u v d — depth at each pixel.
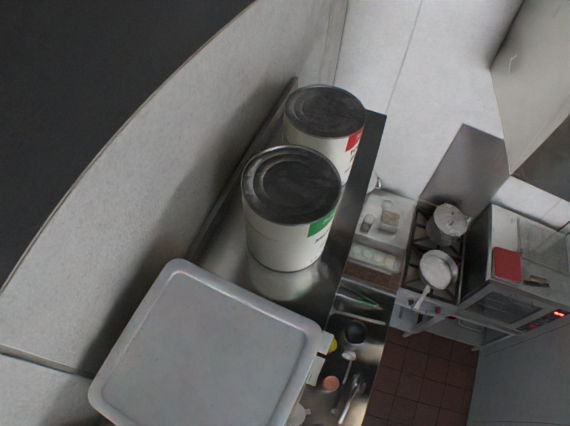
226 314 0.395
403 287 1.876
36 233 0.249
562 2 0.722
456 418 2.167
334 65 1.532
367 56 1.494
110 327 0.415
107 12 0.237
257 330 0.386
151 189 0.422
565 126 0.637
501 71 1.110
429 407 2.227
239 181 0.715
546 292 1.548
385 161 2.006
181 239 0.564
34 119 0.211
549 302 1.519
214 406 0.335
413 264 1.919
